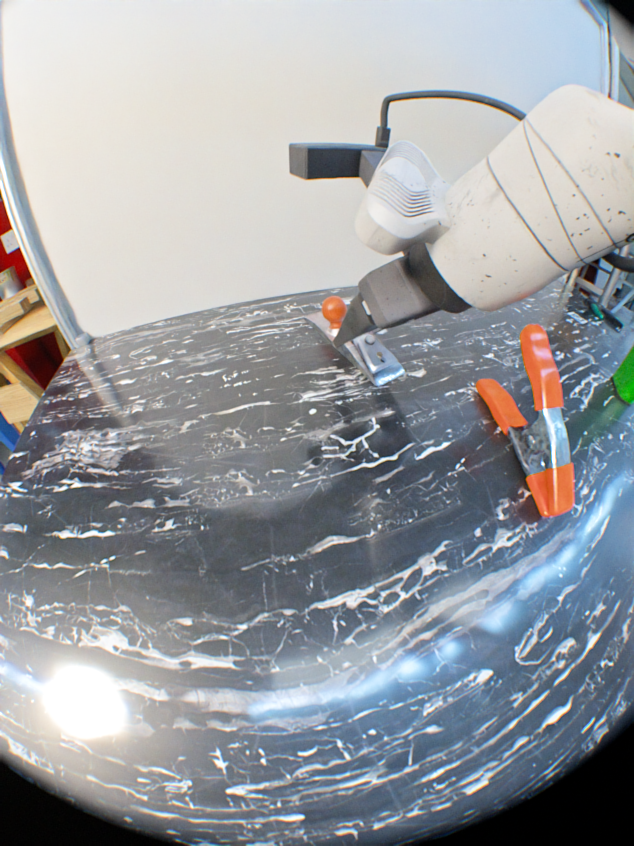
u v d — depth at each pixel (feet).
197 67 0.555
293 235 1.213
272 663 0.290
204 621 0.350
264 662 0.291
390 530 0.487
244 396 0.836
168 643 0.303
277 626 0.349
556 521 0.397
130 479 0.601
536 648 0.196
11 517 0.441
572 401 0.682
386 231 0.298
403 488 0.561
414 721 0.164
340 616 0.358
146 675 0.238
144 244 1.034
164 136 0.736
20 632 0.207
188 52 0.492
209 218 1.051
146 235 1.009
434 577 0.389
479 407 0.727
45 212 0.734
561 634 0.191
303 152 0.440
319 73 0.670
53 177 0.651
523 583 0.319
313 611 0.370
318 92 0.739
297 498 0.567
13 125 0.383
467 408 0.730
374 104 0.801
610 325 1.176
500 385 0.793
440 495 0.532
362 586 0.401
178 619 0.346
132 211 0.912
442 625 0.308
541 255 0.223
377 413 0.750
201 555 0.461
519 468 0.540
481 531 0.442
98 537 0.462
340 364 0.934
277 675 0.271
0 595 0.254
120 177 0.790
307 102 0.768
